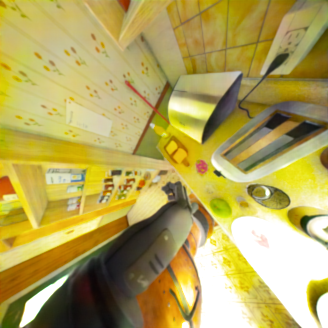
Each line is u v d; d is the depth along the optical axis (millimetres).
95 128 664
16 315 1168
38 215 710
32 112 455
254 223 309
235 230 339
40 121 492
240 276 882
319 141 156
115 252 52
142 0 126
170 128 699
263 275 287
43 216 797
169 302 233
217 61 332
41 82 410
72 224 1500
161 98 777
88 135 673
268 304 743
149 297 229
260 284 786
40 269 1485
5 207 709
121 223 2754
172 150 617
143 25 158
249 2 187
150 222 66
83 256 1842
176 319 216
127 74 553
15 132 456
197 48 341
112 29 254
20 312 1193
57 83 436
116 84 557
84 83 483
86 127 628
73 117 554
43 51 363
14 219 698
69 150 572
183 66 470
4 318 1122
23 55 348
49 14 323
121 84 570
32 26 322
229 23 231
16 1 285
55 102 474
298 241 249
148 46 518
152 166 1174
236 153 290
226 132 410
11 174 397
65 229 1476
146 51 528
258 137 256
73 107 523
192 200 992
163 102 825
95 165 610
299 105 175
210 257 1089
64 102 491
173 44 398
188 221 78
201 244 630
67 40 375
